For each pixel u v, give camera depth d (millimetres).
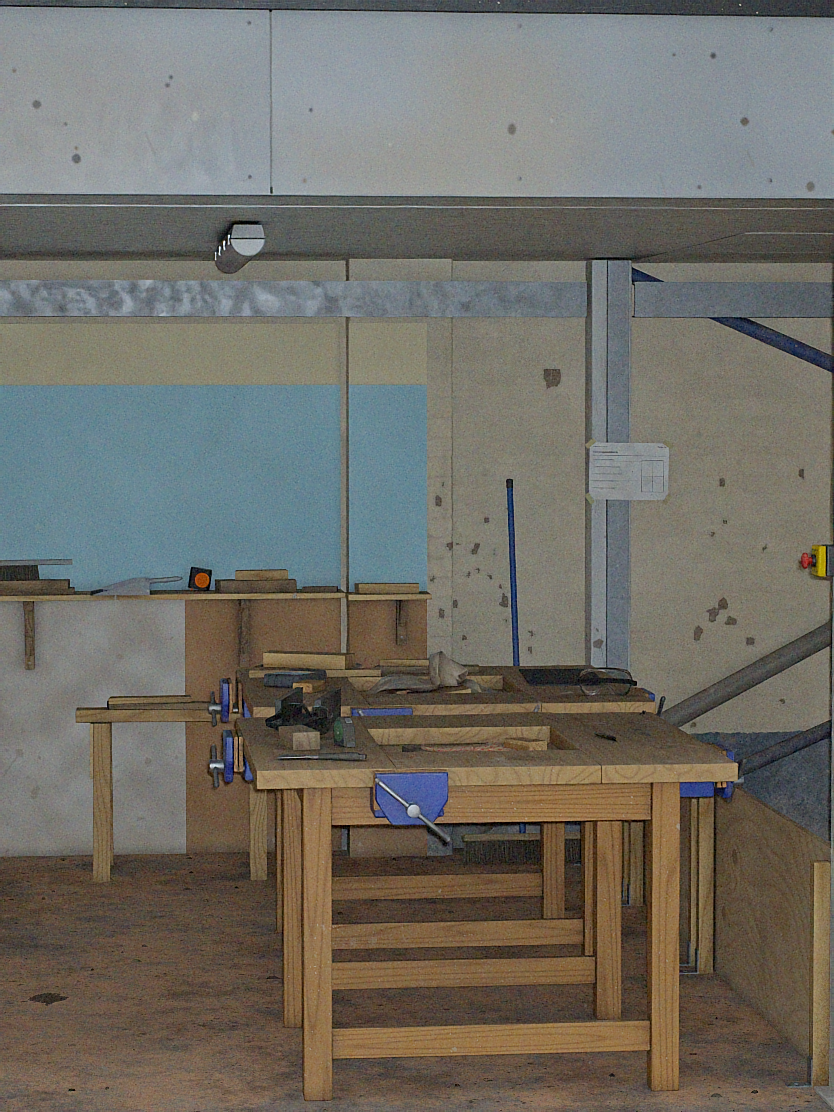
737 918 8245
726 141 6740
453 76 6662
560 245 9541
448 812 7045
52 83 6561
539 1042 7102
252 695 8522
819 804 11042
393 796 6797
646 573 10917
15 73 6551
